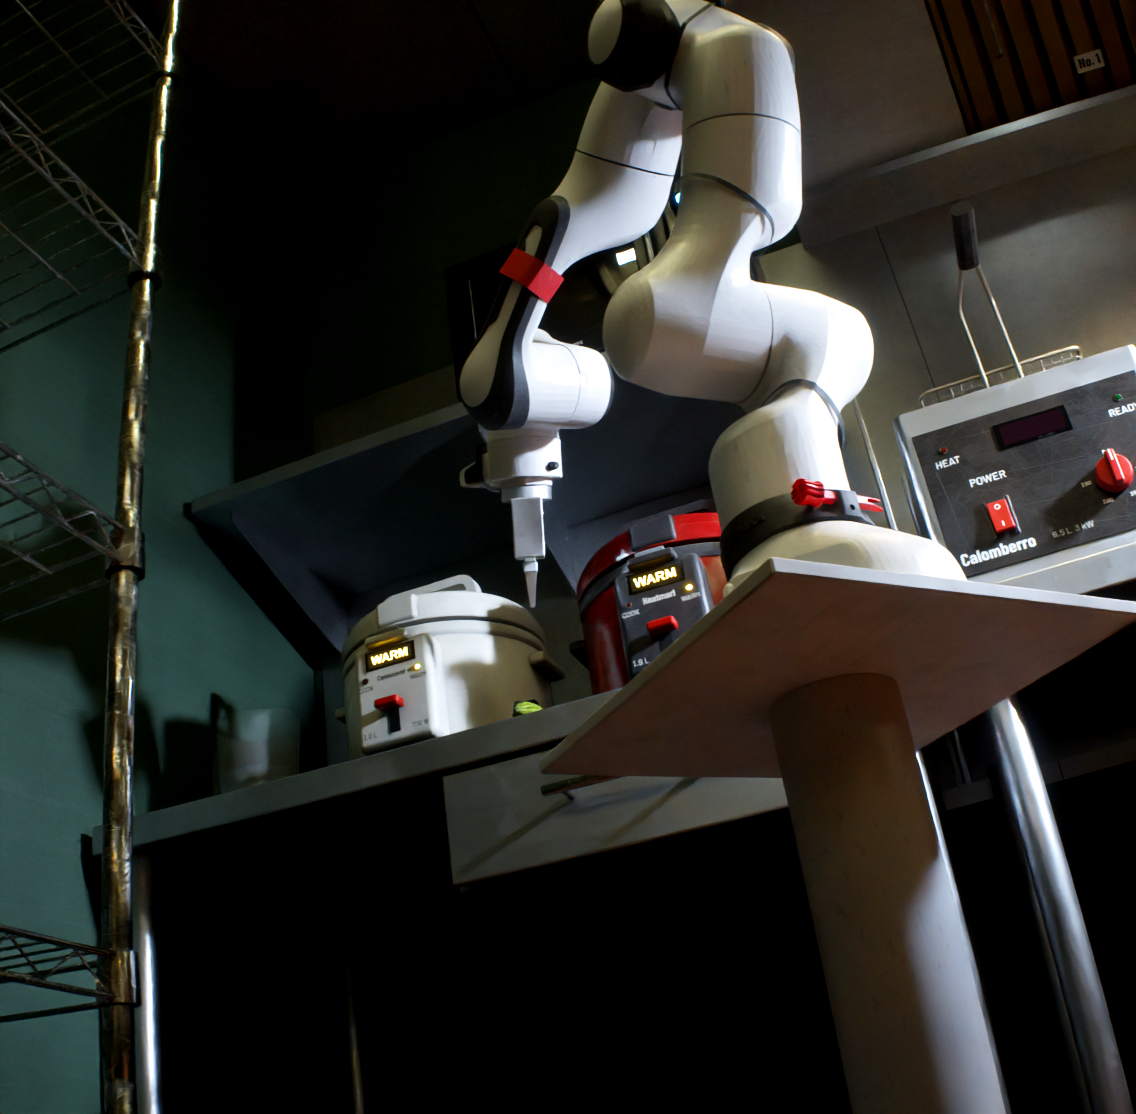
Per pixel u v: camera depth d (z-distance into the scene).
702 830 1.223
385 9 2.389
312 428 2.484
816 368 1.002
